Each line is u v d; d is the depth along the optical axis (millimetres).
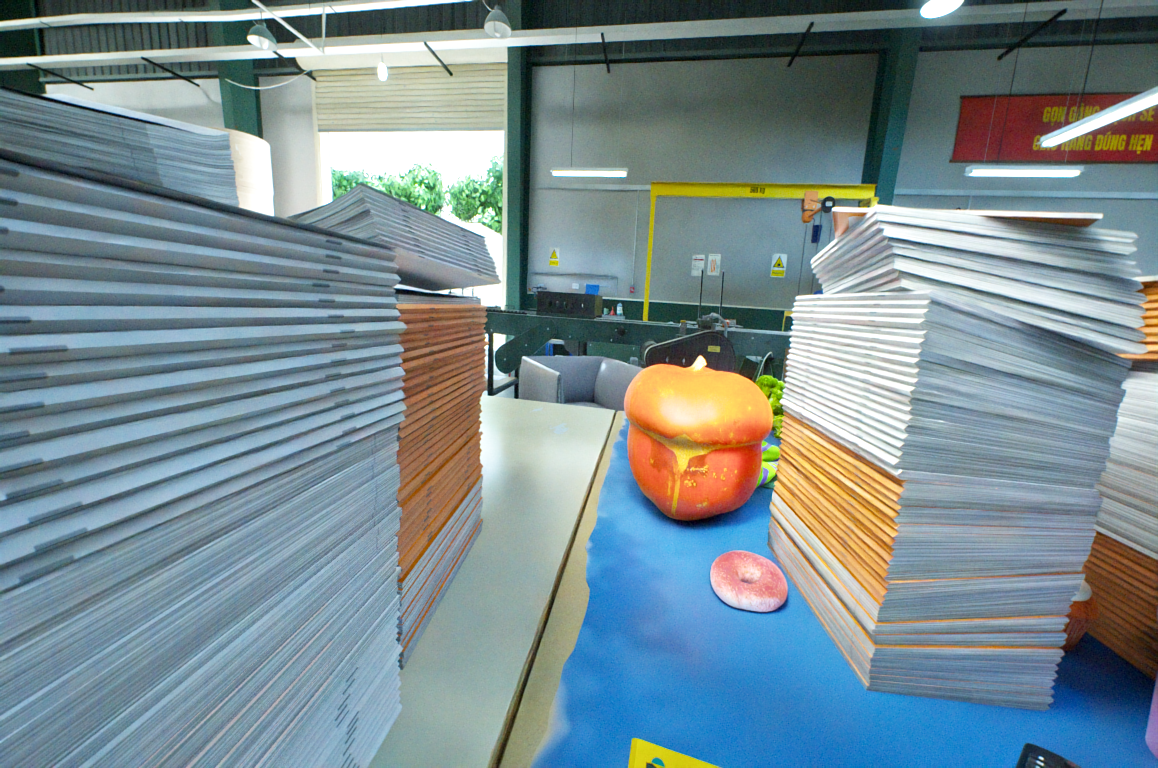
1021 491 351
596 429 1144
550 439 1036
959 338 338
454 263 611
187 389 159
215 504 173
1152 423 436
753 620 468
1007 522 357
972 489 354
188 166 606
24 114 511
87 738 139
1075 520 353
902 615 377
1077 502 350
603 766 310
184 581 165
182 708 167
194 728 171
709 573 547
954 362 341
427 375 390
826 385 484
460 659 393
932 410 348
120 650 144
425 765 303
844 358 447
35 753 126
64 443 126
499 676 378
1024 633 371
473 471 567
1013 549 360
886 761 327
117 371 137
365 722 290
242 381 181
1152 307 434
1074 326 320
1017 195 6210
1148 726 353
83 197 128
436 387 413
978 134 6217
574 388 2874
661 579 529
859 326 426
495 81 7409
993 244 326
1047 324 325
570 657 403
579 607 472
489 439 1006
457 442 494
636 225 7340
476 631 427
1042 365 335
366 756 295
